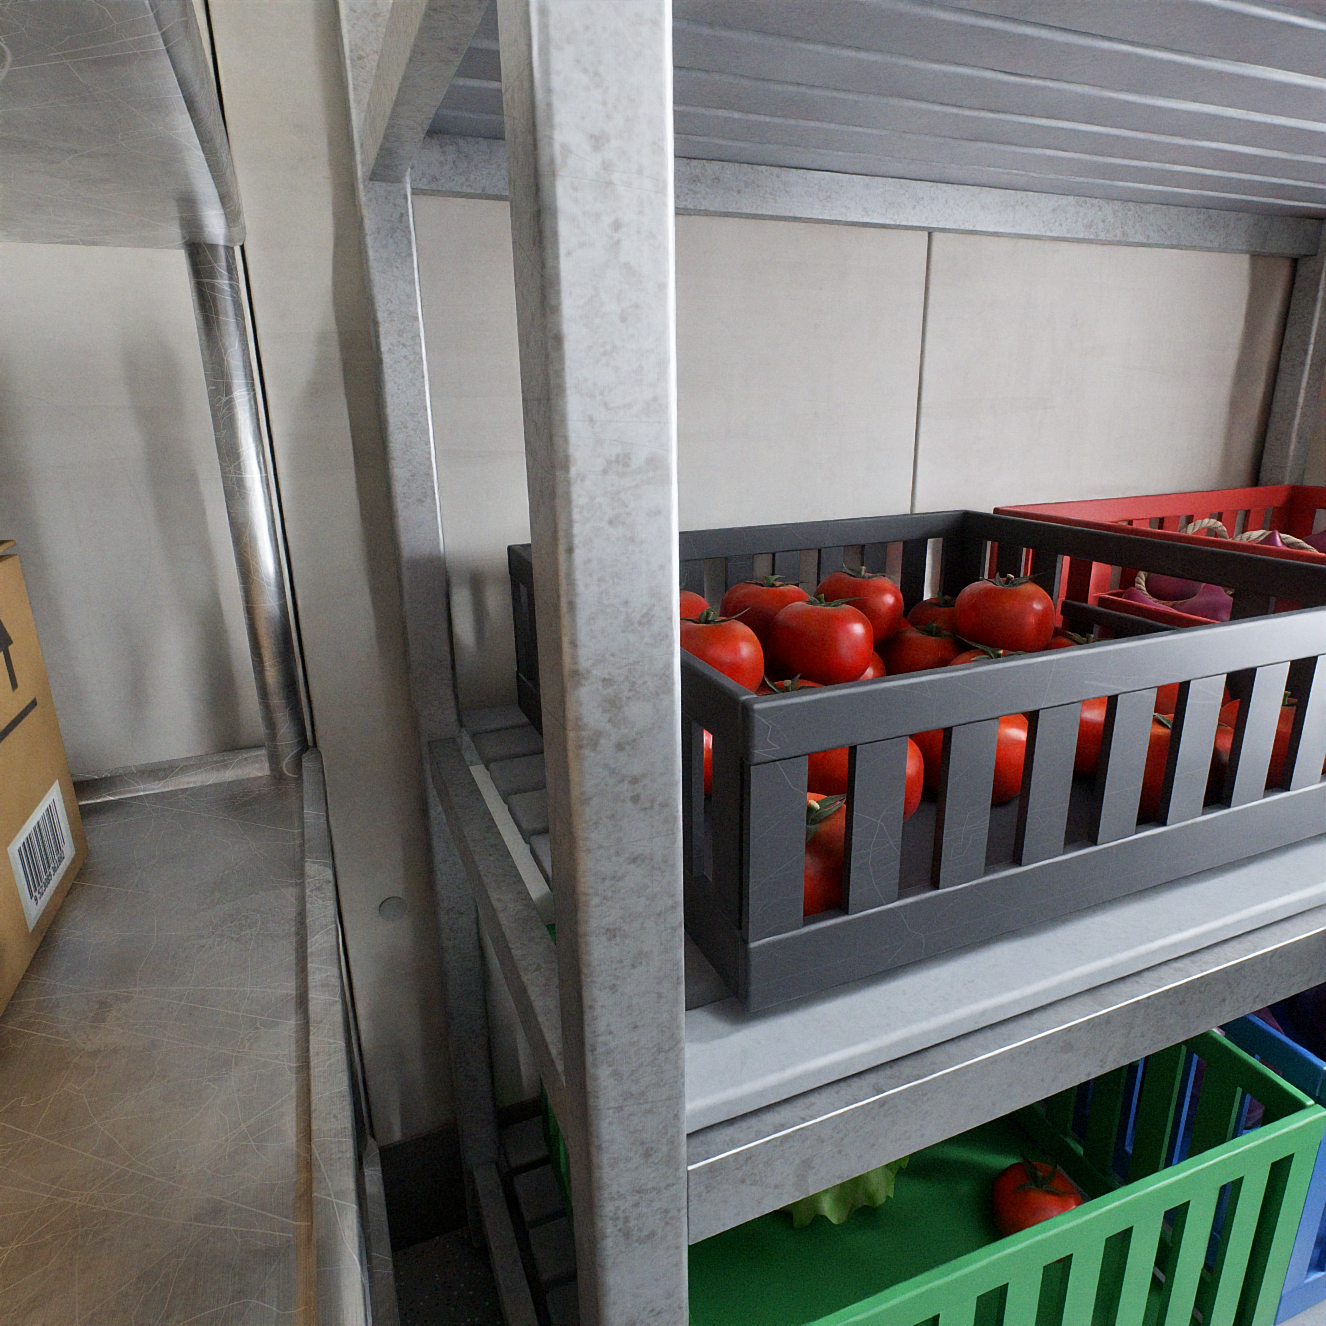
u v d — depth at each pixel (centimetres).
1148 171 66.5
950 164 64.5
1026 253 77.4
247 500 49.9
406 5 32.9
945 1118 32.1
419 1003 73.3
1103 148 60.0
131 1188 26.4
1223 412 92.5
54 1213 25.6
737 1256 64.0
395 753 66.8
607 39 17.7
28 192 34.5
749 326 68.9
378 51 51.0
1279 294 91.1
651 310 19.6
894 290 73.1
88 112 25.3
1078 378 83.5
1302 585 48.8
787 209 64.5
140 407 54.4
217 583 58.8
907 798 42.3
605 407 19.7
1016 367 80.2
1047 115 52.7
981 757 32.5
